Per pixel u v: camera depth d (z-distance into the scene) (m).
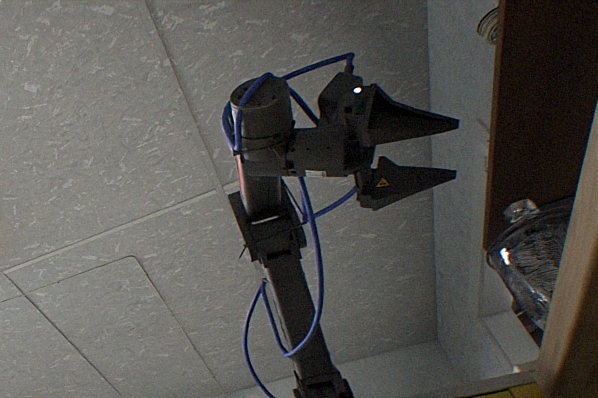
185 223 3.019
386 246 3.212
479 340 3.095
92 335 3.802
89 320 3.669
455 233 2.815
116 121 2.516
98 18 2.160
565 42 1.248
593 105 1.377
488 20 1.330
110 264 3.253
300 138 0.675
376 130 0.589
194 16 2.166
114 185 2.800
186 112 2.484
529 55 1.270
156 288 3.437
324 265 3.323
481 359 3.189
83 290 3.428
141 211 2.941
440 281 3.377
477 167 2.247
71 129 2.540
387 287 3.504
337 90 0.686
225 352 4.021
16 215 2.934
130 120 2.514
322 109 0.707
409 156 2.721
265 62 2.321
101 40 2.227
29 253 3.160
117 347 3.925
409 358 3.995
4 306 3.525
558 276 0.573
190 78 2.366
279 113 0.656
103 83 2.370
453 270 3.065
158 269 3.301
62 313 3.601
